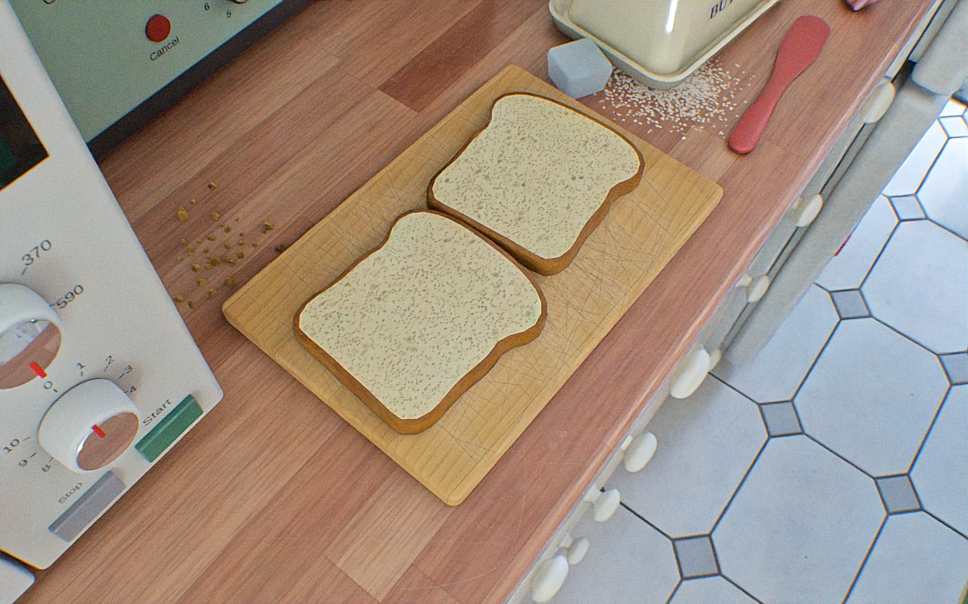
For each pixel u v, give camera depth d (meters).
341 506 0.383
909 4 0.600
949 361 1.487
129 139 0.499
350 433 0.403
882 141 0.918
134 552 0.368
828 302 1.545
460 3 0.578
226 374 0.417
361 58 0.544
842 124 0.531
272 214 0.472
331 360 0.396
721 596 1.249
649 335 0.439
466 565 0.371
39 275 0.248
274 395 0.412
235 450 0.395
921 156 1.758
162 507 0.379
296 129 0.508
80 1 0.406
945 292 1.569
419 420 0.381
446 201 0.450
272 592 0.361
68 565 0.363
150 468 0.389
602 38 0.547
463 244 0.435
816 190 1.029
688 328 0.442
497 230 0.441
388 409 0.383
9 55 0.198
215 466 0.391
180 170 0.487
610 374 0.426
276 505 0.382
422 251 0.432
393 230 0.438
